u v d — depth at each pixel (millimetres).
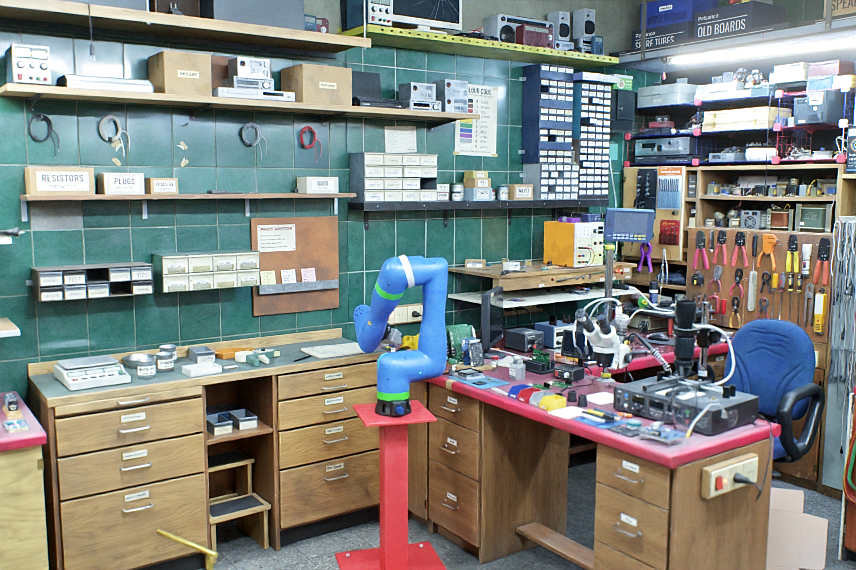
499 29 4428
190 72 3366
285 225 3957
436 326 3335
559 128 4751
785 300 4403
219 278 3628
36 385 3198
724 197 4699
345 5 4017
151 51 3522
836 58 4454
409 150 4341
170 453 3280
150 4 3344
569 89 4755
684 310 2937
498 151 4701
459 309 4650
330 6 3992
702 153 4982
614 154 5259
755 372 4049
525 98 4736
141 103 3513
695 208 4910
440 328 3344
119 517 3187
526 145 4757
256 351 3683
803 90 4623
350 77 3802
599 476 2860
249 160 3833
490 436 3460
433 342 3337
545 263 4760
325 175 4073
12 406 2979
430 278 3282
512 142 4755
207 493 3411
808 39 4168
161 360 3409
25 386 3370
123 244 3539
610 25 5128
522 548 3643
